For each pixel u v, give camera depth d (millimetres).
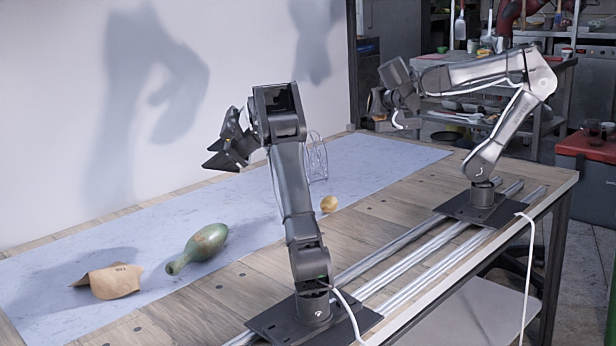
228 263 1199
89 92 1405
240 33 1722
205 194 1616
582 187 2793
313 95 2032
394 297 1000
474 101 3487
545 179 1565
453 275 1111
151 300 1072
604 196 2721
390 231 1306
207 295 1081
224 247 1275
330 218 1401
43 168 1360
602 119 3984
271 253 1237
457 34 3504
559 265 1704
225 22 1671
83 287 1135
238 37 1720
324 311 906
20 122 1295
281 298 1055
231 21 1686
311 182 1612
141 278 1158
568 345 1926
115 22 1415
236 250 1257
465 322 1741
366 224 1353
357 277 1113
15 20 1237
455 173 1660
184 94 1620
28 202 1350
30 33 1267
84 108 1405
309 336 886
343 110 2180
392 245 1195
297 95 987
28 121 1308
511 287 2314
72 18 1331
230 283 1121
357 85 2164
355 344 906
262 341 929
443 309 1819
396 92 1274
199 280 1140
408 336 1693
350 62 2130
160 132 1588
